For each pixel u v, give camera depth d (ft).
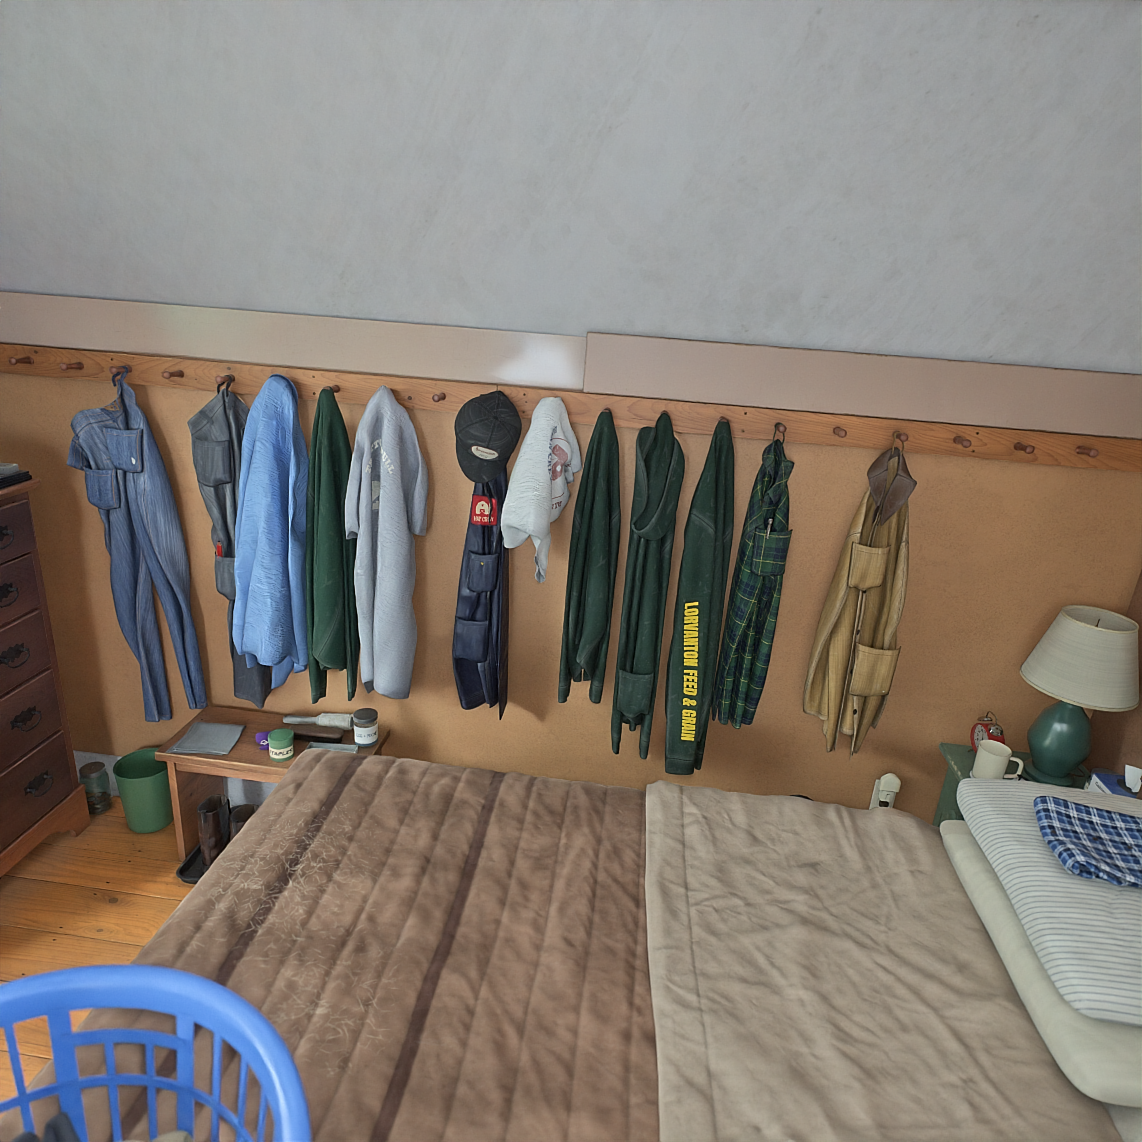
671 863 5.633
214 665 8.592
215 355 7.385
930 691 7.734
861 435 6.931
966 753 7.577
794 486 7.212
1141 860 4.825
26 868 8.074
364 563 7.332
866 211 5.788
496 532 7.307
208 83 5.318
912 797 8.151
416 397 7.274
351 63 5.155
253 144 5.702
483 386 7.169
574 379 7.077
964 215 5.769
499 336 7.034
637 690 7.382
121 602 8.132
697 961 4.844
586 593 7.249
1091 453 6.539
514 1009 4.480
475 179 5.809
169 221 6.385
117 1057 4.018
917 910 5.356
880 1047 4.360
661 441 6.741
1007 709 7.704
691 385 6.923
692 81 5.151
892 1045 4.375
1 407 7.854
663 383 6.945
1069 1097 4.180
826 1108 3.991
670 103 5.262
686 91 5.201
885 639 7.212
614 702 7.600
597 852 5.762
